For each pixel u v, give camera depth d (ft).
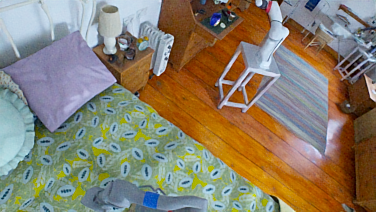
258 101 8.686
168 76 7.938
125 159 3.190
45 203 2.377
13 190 2.338
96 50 4.994
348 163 8.186
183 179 3.306
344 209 6.523
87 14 4.183
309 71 12.046
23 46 3.239
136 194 1.623
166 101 7.185
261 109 8.466
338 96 11.560
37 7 3.034
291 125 8.445
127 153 3.265
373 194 6.261
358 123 9.895
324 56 14.606
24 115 2.714
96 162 2.997
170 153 3.523
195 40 7.542
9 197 2.279
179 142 3.766
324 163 7.718
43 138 2.922
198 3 7.370
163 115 6.796
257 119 8.038
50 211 2.338
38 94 2.828
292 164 7.182
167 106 7.069
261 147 7.236
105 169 2.968
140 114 3.895
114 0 4.638
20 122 2.638
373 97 9.873
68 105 3.082
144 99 6.942
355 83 12.070
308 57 13.309
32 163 2.644
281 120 8.431
